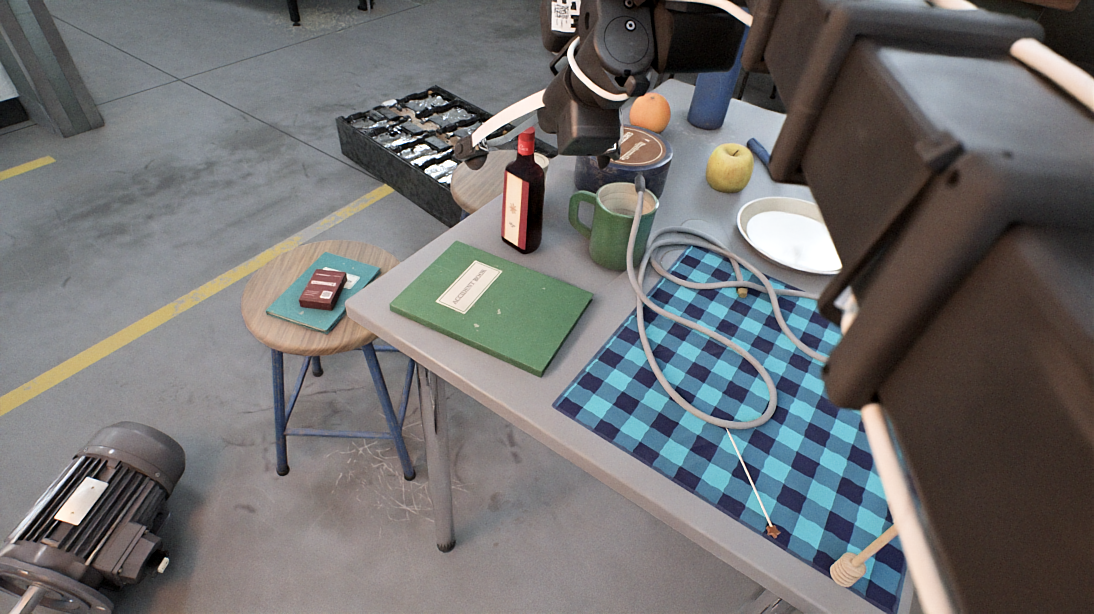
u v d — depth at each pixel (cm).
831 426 62.1
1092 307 7.5
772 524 53.5
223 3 353.3
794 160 18.1
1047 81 355.0
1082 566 6.9
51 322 160.7
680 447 58.9
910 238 10.2
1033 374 8.0
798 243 85.6
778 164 18.4
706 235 84.8
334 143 241.7
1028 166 8.7
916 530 10.1
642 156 87.7
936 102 12.5
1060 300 7.8
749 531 52.9
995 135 11.4
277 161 228.6
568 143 45.6
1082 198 8.5
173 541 120.2
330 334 103.9
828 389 12.5
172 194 207.9
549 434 59.1
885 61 14.2
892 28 15.2
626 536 127.8
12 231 187.3
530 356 64.9
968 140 11.2
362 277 113.6
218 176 218.2
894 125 12.9
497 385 63.1
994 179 8.6
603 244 76.0
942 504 9.4
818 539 52.8
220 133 241.1
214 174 218.9
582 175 89.8
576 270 78.2
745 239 85.4
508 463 138.8
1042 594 7.4
